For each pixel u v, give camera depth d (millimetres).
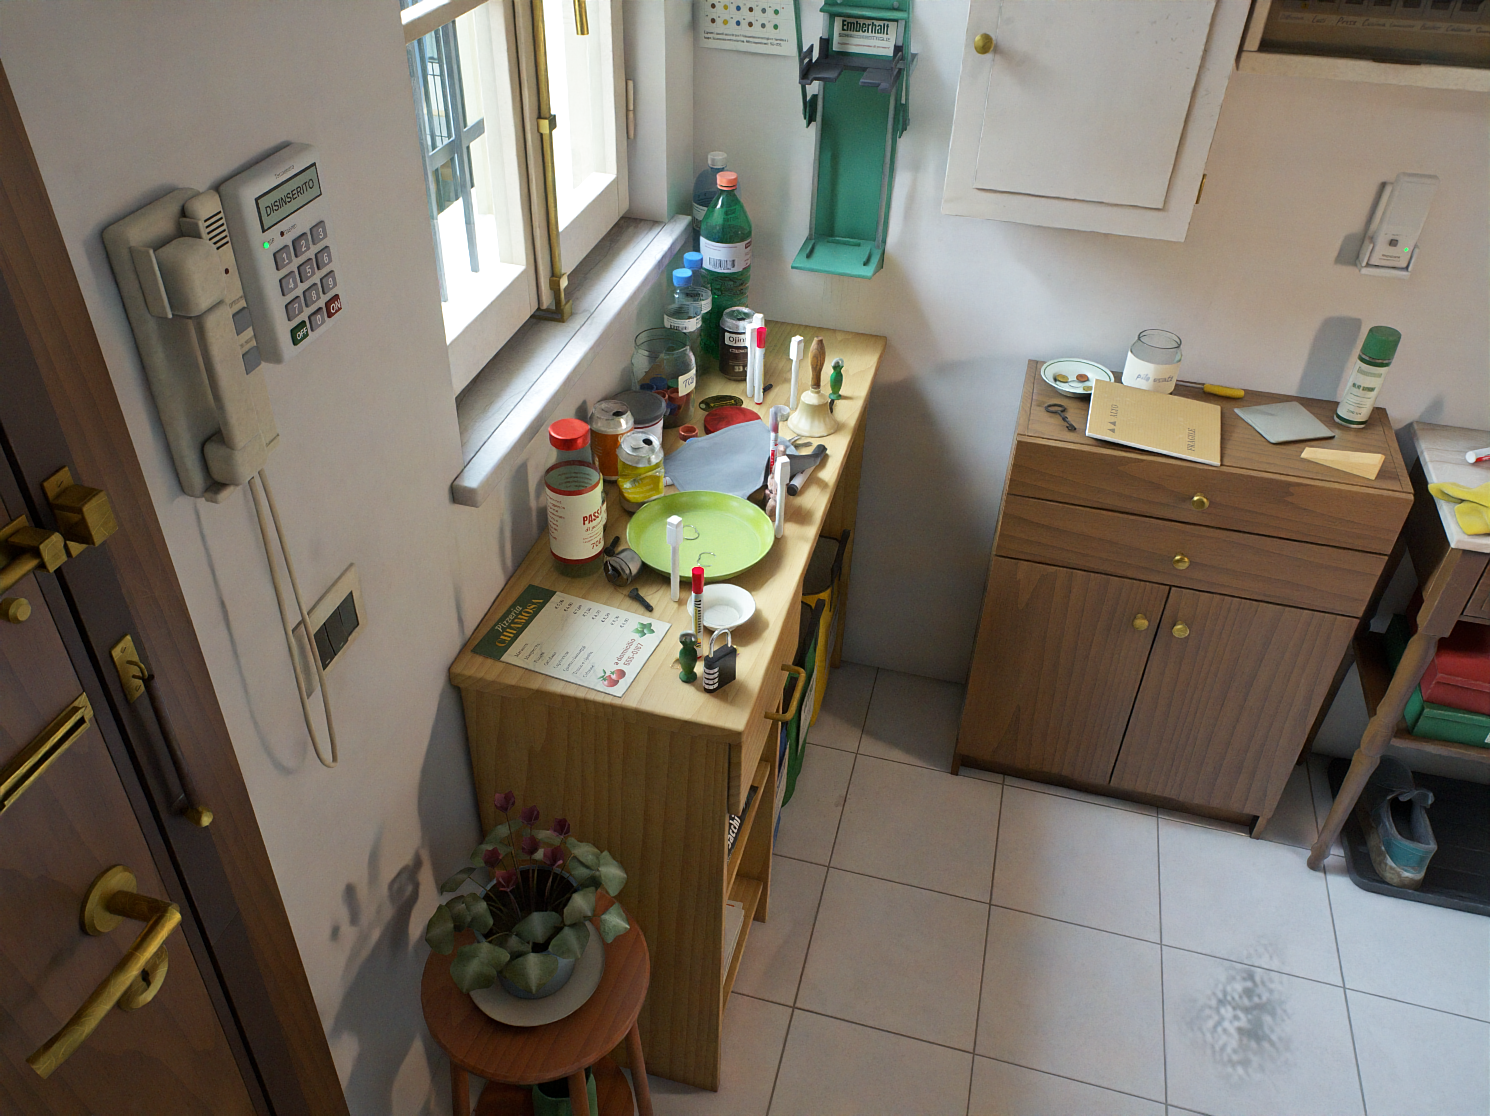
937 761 2492
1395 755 2499
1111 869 2285
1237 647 2082
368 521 1223
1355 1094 1949
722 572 1637
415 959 1547
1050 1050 1987
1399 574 2255
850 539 2487
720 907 1625
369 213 1124
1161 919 2200
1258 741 2190
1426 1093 1955
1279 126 1863
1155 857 2312
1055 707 2264
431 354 1292
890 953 2122
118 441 837
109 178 808
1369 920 2215
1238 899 2241
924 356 2237
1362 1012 2065
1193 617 2069
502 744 1540
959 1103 1910
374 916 1405
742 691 1460
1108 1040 2005
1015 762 2373
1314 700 2107
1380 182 1874
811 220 2101
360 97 1078
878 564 2547
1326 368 2063
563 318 1722
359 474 1189
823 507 1779
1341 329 2018
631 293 1815
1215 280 2022
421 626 1386
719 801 1498
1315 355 2054
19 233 728
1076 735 2292
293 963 1210
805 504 1784
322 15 1004
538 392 1566
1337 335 2026
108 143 802
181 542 943
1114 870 2283
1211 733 2207
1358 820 2398
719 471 1824
